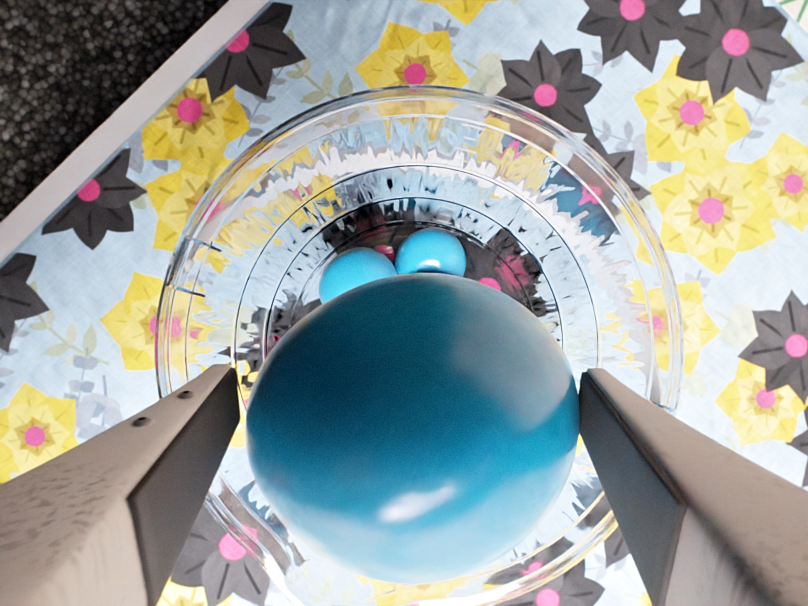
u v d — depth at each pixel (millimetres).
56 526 69
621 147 627
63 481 78
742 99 630
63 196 621
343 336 107
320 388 102
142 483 79
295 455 101
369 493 96
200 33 626
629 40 629
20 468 612
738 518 72
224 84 622
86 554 67
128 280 617
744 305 626
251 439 113
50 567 63
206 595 613
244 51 623
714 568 69
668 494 79
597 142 627
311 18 625
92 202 618
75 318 616
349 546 102
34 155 1358
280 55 624
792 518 72
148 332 617
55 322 616
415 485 94
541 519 111
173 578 613
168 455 87
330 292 495
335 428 98
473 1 628
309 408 102
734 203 628
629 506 93
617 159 627
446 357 100
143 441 89
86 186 619
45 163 1358
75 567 65
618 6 630
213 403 106
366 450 96
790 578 62
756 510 73
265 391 112
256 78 623
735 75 630
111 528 72
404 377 98
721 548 69
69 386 615
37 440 613
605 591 619
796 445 624
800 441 624
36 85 1361
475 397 97
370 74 625
